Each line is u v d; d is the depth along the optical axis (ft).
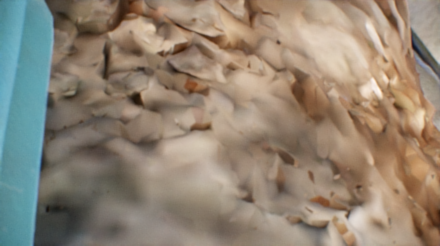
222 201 0.298
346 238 0.314
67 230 0.283
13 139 0.241
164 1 0.346
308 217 0.307
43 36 0.270
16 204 0.231
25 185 0.237
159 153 0.302
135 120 0.309
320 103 0.340
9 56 0.252
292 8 0.367
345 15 0.385
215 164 0.306
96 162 0.297
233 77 0.329
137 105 0.312
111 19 0.337
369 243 0.320
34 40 0.266
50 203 0.289
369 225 0.324
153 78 0.318
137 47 0.328
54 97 0.314
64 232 0.282
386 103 0.365
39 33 0.269
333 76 0.354
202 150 0.307
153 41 0.333
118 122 0.307
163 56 0.332
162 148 0.303
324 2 0.377
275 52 0.344
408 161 0.358
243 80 0.329
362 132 0.345
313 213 0.310
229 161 0.308
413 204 0.345
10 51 0.253
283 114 0.329
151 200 0.292
